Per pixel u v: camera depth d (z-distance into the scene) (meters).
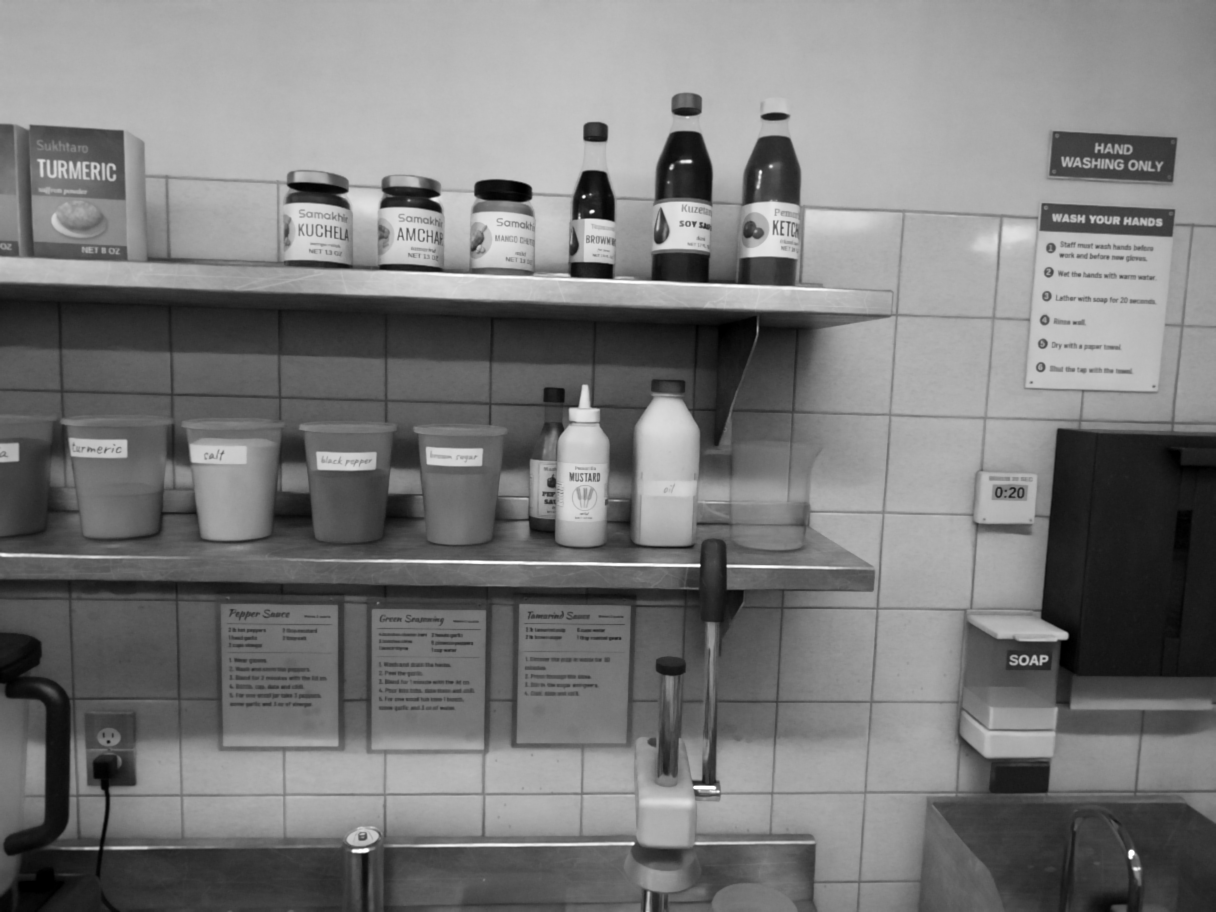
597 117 1.199
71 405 1.193
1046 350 1.276
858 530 1.291
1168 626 1.240
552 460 1.143
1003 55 1.229
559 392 1.152
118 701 1.242
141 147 1.059
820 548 1.106
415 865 1.269
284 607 1.239
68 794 0.901
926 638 1.318
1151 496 1.204
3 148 1.005
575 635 1.274
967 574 1.311
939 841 1.296
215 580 0.955
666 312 1.008
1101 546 1.207
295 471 1.224
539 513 1.153
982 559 1.310
